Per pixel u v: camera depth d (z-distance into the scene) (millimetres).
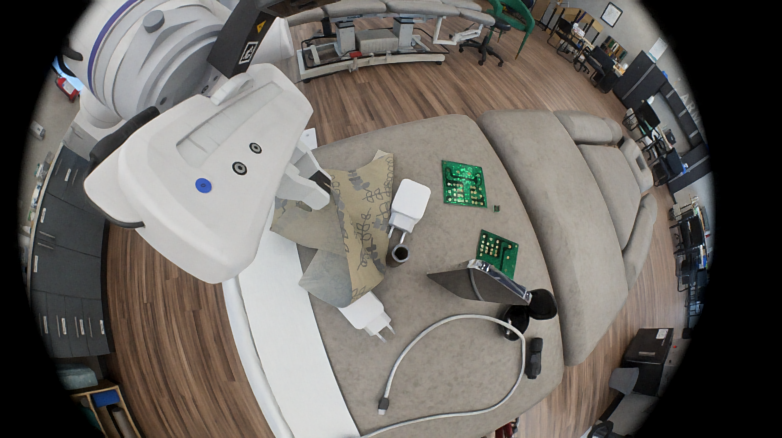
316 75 1260
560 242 283
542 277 262
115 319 665
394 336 243
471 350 230
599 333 202
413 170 323
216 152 72
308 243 249
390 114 1166
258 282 265
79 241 505
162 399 518
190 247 52
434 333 242
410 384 217
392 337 242
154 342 676
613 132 449
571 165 338
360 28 1685
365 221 274
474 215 297
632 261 247
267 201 88
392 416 198
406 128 358
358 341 241
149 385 535
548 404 535
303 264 276
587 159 372
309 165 160
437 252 280
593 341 199
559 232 288
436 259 277
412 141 345
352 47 1250
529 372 190
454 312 251
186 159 59
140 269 835
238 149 84
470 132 357
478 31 1030
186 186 54
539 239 319
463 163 329
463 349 232
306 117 170
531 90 1376
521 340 227
